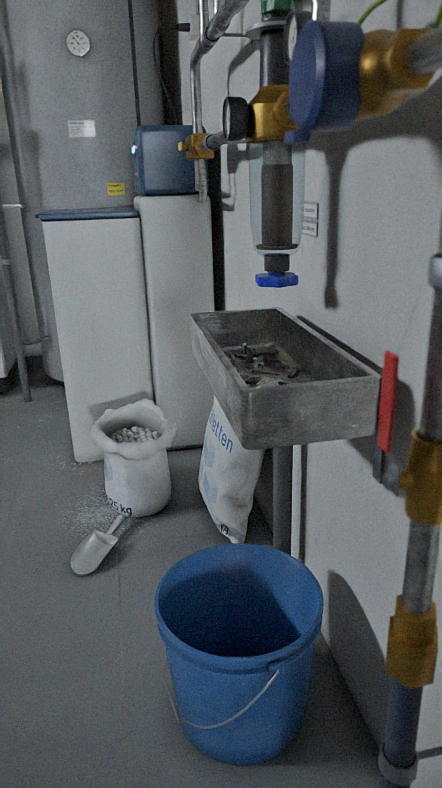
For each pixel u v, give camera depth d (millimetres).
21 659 1098
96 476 1784
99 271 1672
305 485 1152
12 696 1019
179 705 912
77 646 1125
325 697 997
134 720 966
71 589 1286
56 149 2156
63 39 2022
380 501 809
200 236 1696
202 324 967
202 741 889
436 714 708
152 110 2276
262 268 1317
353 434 700
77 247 1636
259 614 1054
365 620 907
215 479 1383
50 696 1016
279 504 1152
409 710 573
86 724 961
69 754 911
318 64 490
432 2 573
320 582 1117
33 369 2862
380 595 840
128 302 1720
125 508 1527
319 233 941
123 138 2193
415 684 549
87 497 1665
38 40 2031
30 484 1748
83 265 1657
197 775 873
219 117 1618
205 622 1046
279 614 1029
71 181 2192
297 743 917
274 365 978
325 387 670
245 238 1452
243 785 856
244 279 1507
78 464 1865
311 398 671
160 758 900
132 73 2153
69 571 1346
